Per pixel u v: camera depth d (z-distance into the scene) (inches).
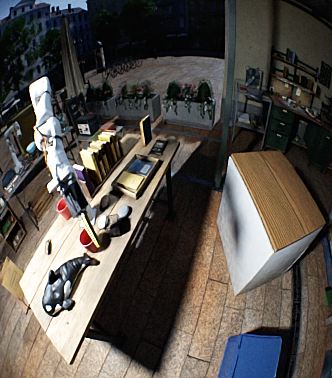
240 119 103.13
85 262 26.67
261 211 32.59
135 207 37.71
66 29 60.58
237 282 44.77
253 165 43.50
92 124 78.60
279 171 40.95
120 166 48.95
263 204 33.80
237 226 45.41
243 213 40.88
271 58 79.78
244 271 39.90
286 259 33.08
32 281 23.32
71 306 21.49
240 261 43.04
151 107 132.80
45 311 18.23
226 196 54.11
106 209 37.77
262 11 63.12
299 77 71.51
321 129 67.17
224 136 64.00
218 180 78.48
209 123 119.77
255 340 26.95
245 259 39.56
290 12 50.31
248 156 46.54
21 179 53.48
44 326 17.42
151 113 136.41
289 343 28.43
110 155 46.24
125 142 58.81
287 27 59.51
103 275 26.76
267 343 25.19
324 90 65.83
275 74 80.41
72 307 21.72
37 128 14.05
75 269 25.25
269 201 34.13
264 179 39.27
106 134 45.18
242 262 41.55
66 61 72.24
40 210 76.55
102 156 43.02
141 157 49.54
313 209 29.89
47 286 20.46
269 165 43.08
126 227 34.08
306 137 91.66
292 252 30.72
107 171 46.25
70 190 15.38
